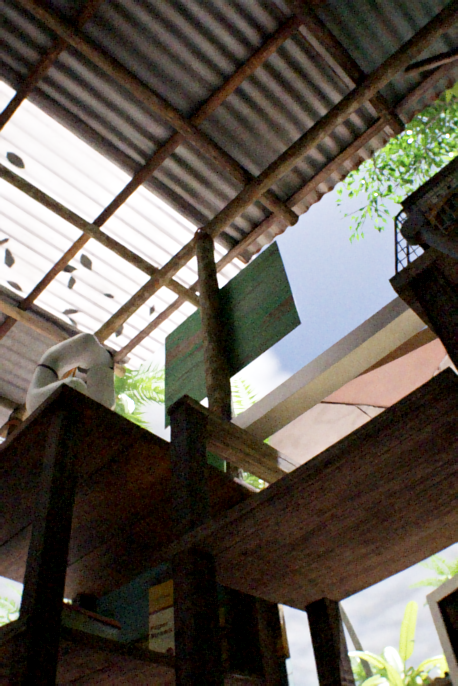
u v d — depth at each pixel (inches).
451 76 85.26
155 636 40.38
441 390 22.55
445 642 62.07
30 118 81.12
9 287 102.25
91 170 88.85
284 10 75.34
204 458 34.76
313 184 94.89
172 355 84.45
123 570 56.80
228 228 99.98
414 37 74.99
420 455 25.39
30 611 27.94
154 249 101.33
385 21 77.75
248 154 90.63
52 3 70.49
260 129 88.38
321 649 32.61
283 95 84.47
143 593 55.06
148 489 47.45
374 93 79.95
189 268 104.65
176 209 95.88
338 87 84.57
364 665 523.03
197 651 24.47
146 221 96.60
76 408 40.32
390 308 35.75
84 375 120.26
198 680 23.39
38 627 27.32
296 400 38.97
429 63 73.50
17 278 101.19
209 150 85.55
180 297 108.06
